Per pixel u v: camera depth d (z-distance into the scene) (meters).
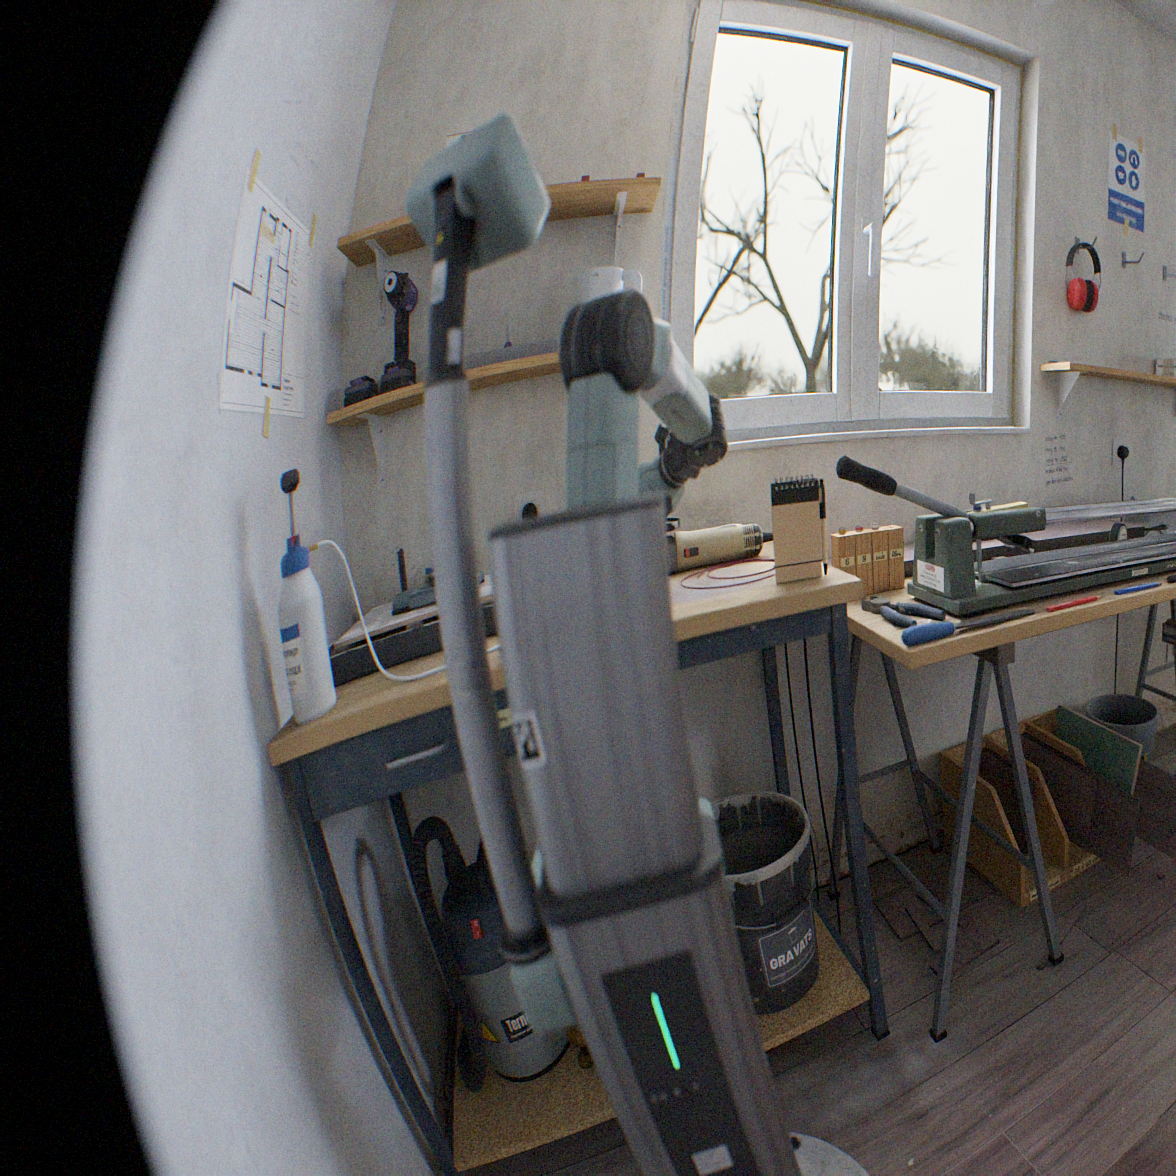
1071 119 1.907
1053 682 2.385
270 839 0.315
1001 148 1.824
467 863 1.031
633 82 0.971
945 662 2.025
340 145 0.360
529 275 0.936
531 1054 0.863
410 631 0.659
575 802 0.456
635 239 1.107
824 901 1.772
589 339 0.515
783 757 1.605
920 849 2.050
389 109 0.490
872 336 1.688
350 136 0.391
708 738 1.509
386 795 0.540
